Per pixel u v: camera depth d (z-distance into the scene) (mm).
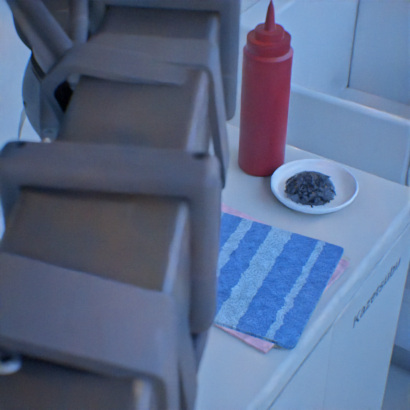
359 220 995
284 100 1001
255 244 950
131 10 302
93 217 212
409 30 1533
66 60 265
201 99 261
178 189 217
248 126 1020
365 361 1090
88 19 477
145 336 179
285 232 966
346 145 1279
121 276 196
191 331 247
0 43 904
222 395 800
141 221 211
